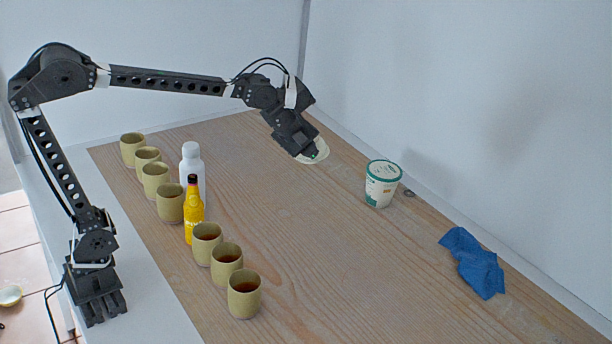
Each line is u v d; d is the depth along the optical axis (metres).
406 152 1.755
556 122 1.272
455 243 1.491
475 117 1.473
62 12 1.470
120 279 1.249
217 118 1.964
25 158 1.622
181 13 1.691
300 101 1.110
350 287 1.305
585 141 1.224
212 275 1.239
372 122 1.860
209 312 1.193
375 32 1.715
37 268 2.383
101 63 0.909
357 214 1.558
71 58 0.846
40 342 2.062
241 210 1.516
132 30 1.622
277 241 1.420
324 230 1.480
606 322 1.298
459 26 1.430
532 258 1.447
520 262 1.454
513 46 1.311
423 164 1.703
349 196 1.631
